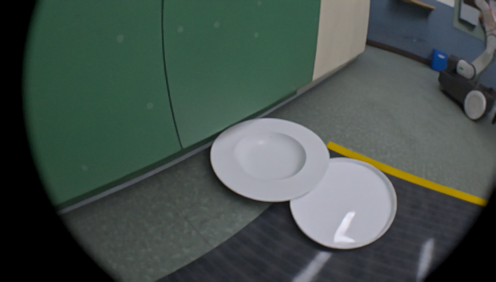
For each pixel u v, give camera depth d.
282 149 0.500
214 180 0.387
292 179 0.368
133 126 0.247
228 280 0.155
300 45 0.598
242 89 0.448
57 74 0.110
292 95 0.798
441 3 1.542
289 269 0.186
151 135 0.282
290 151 0.491
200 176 0.391
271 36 0.471
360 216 0.278
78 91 0.148
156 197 0.297
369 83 1.049
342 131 0.599
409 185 0.331
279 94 0.586
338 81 1.039
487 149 0.315
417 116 0.679
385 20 2.372
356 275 0.148
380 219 0.256
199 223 0.267
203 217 0.284
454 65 0.909
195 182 0.370
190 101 0.340
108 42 0.179
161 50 0.262
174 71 0.294
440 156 0.400
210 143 0.500
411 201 0.279
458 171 0.299
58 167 0.107
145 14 0.217
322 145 0.472
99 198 0.214
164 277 0.123
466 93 0.691
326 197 0.343
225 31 0.356
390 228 0.229
